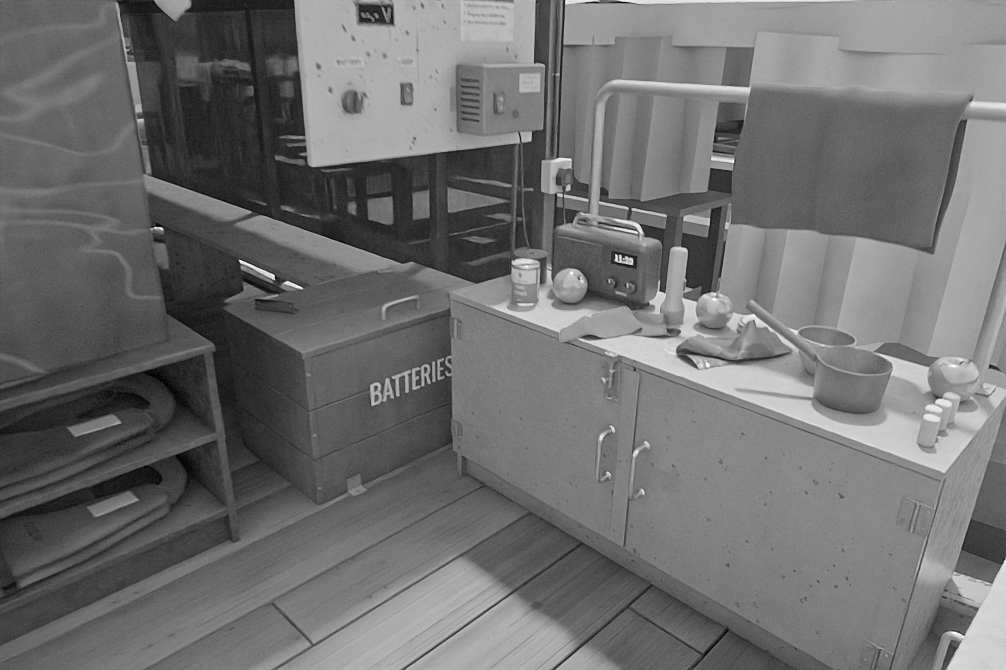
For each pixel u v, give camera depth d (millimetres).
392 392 1867
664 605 1502
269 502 1810
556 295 1655
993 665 800
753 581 1322
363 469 1869
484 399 1745
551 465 1634
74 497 1610
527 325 1568
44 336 1174
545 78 1887
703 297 1529
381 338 1790
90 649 1369
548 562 1620
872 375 1156
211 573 1567
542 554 1645
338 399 1748
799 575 1250
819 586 1228
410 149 1602
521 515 1779
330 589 1529
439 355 1951
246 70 3069
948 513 1165
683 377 1313
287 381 1737
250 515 1759
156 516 1567
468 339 1729
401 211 2569
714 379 1306
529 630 1432
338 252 2521
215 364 2563
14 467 1316
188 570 1576
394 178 2546
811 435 1166
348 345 1721
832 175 1334
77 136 1128
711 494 1338
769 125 1395
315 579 1557
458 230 2374
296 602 1492
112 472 1415
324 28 1380
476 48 1655
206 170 3572
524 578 1570
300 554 1630
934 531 1112
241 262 3538
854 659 1217
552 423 1596
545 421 1610
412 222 2544
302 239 2674
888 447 1095
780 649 1365
